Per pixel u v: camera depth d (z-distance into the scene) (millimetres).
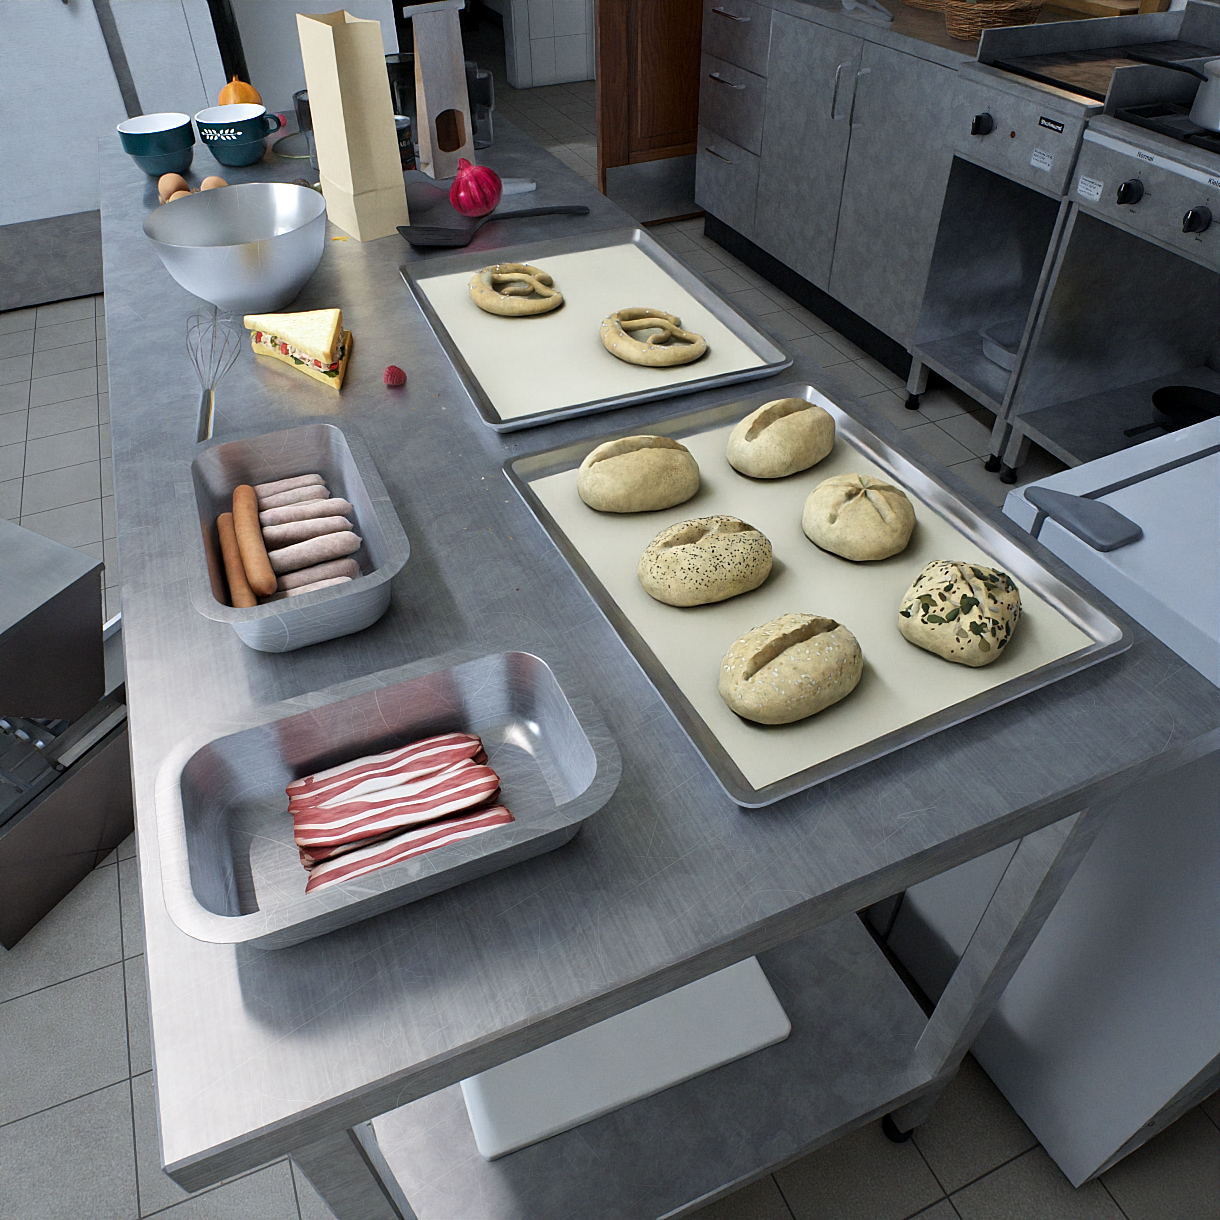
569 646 727
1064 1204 1215
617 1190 1029
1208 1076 1062
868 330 2919
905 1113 1207
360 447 822
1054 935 1097
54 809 1502
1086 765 634
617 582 776
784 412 884
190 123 1565
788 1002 1185
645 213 3726
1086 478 961
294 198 1216
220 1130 471
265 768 606
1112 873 980
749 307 3220
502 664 637
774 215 3134
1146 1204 1211
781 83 2888
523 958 539
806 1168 1256
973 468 2481
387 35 3929
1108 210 1864
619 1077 1102
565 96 5309
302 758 613
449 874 546
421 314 1166
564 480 886
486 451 933
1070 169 1923
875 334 2892
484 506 864
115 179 1589
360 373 1056
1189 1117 1290
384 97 1256
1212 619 802
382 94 1253
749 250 3435
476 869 556
